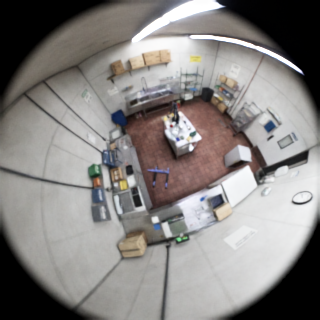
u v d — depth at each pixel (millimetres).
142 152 3170
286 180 597
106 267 620
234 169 2430
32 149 376
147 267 717
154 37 1034
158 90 3030
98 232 939
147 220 1600
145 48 1357
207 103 3655
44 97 443
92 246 693
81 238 628
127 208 1641
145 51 1458
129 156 2160
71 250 412
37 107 374
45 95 449
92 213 978
